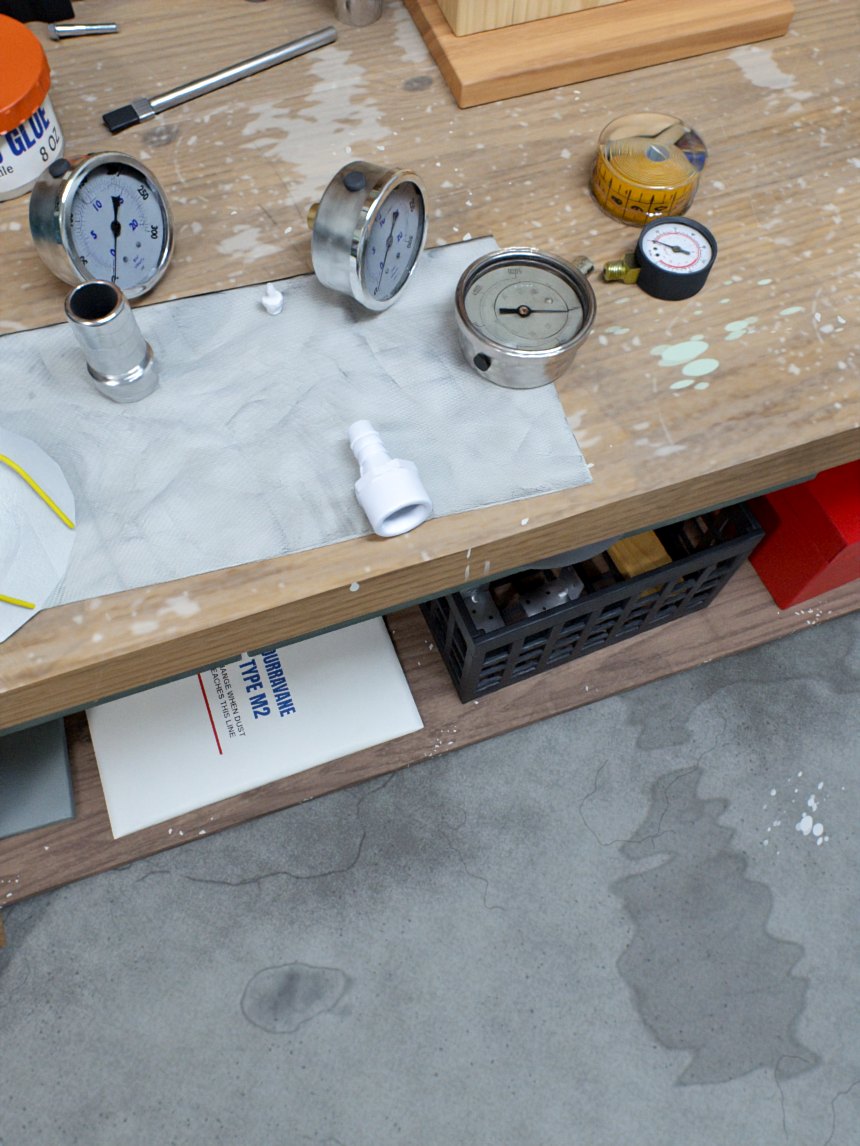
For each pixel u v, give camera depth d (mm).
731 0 557
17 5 550
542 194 510
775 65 560
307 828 1236
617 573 1124
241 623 407
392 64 553
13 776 995
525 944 1180
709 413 450
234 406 443
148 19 567
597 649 1082
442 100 541
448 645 1010
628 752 1289
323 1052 1123
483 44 535
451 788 1262
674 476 434
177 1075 1109
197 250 487
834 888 1216
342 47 559
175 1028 1131
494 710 1055
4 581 379
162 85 542
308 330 464
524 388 450
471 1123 1094
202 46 557
